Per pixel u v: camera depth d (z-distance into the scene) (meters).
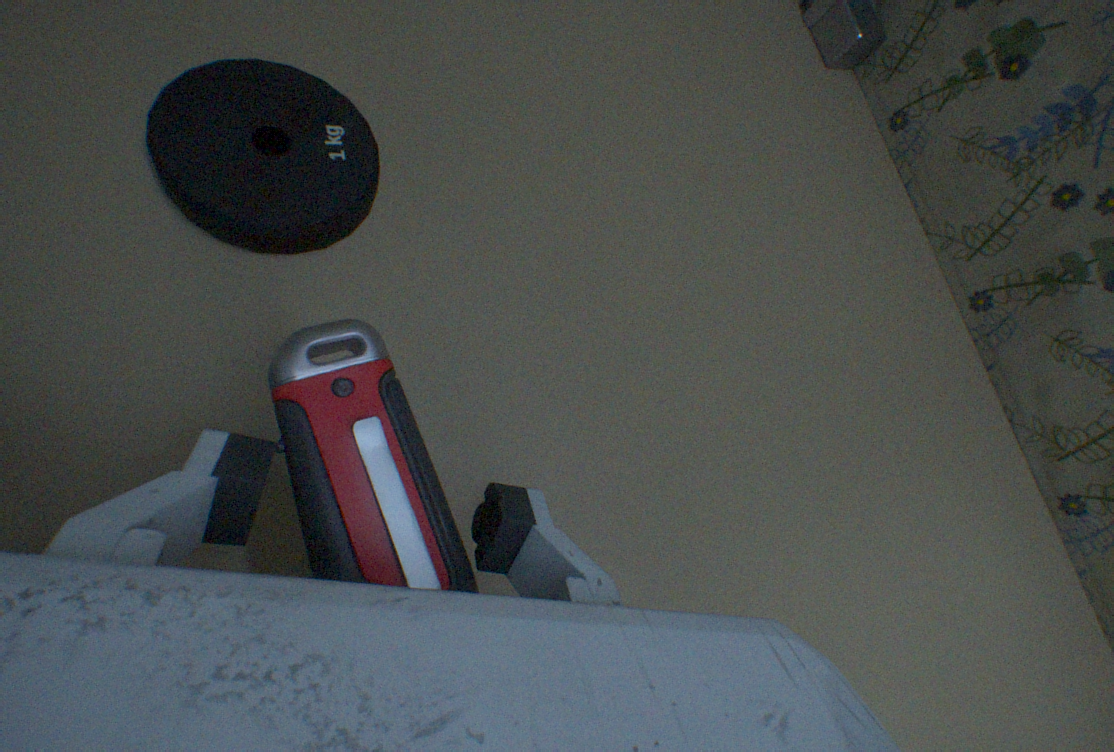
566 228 0.322
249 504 0.115
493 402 0.274
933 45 0.439
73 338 0.213
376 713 0.076
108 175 0.233
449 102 0.313
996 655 0.367
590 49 0.370
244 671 0.073
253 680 0.073
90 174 0.231
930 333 0.436
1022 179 0.407
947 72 0.434
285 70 0.255
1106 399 0.390
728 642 0.120
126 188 0.235
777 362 0.360
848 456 0.363
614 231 0.335
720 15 0.439
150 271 0.230
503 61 0.337
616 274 0.327
